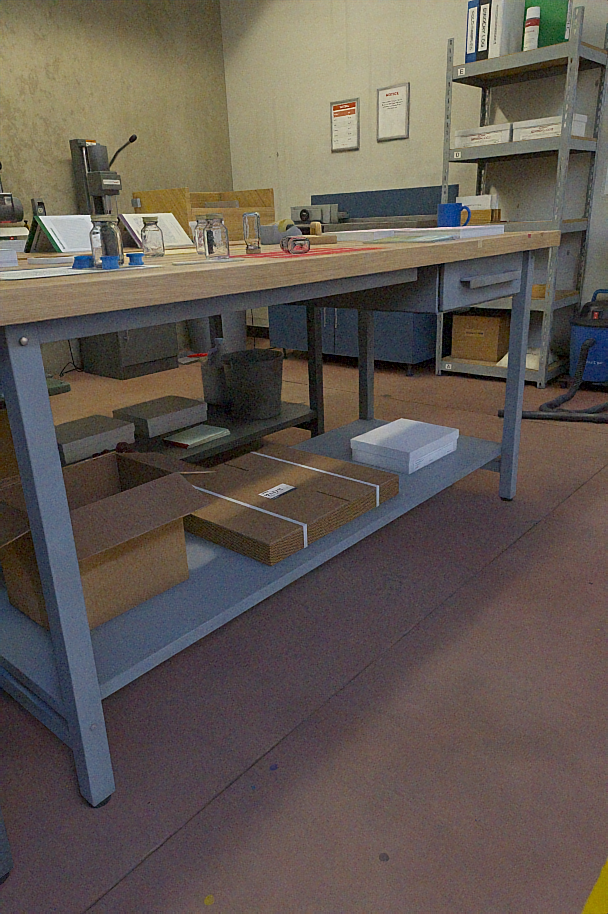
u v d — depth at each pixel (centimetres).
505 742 128.8
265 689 145.6
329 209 450.1
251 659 155.7
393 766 124.2
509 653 154.2
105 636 132.5
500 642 158.2
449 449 224.6
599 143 366.7
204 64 514.2
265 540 155.8
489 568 191.0
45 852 110.8
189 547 167.2
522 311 211.4
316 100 481.0
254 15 496.3
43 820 116.6
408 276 160.1
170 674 151.8
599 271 387.6
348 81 460.1
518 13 358.4
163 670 153.3
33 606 136.9
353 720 135.7
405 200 439.7
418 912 98.8
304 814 115.1
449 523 219.7
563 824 111.8
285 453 213.6
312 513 169.1
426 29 415.4
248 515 169.5
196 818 115.3
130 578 139.7
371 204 457.4
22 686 128.6
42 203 431.0
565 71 367.6
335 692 144.0
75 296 89.9
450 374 423.3
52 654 127.8
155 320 107.7
